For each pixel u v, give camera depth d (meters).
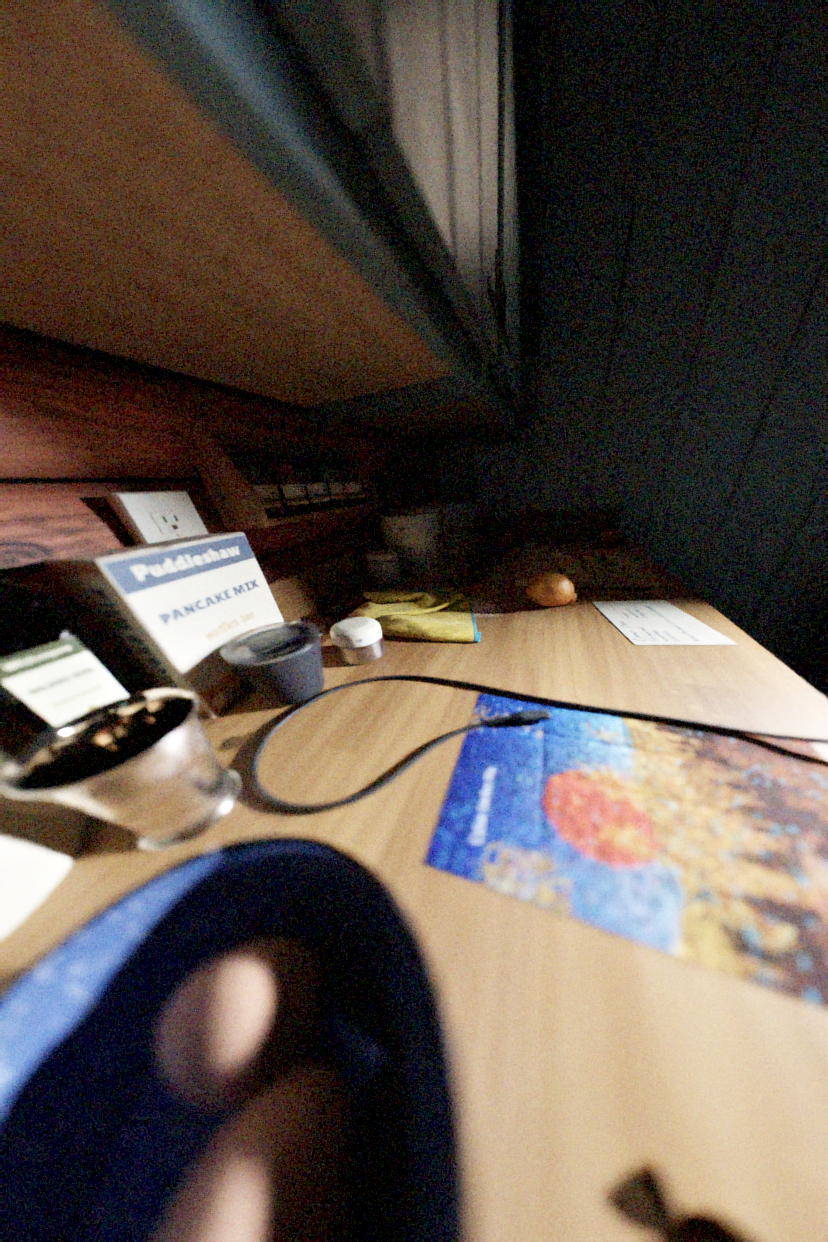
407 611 0.499
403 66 0.148
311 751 0.263
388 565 0.669
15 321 0.247
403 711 0.301
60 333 0.268
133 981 0.130
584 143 0.725
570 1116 0.104
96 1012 0.121
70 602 0.315
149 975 0.132
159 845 0.198
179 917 0.143
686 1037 0.116
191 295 0.236
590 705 0.280
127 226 0.175
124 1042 0.120
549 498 1.161
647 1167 0.093
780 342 0.791
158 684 0.305
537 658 0.368
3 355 0.257
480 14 0.243
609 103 0.688
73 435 0.295
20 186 0.149
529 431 1.067
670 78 0.650
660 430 0.957
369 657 0.386
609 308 0.853
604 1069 0.111
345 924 0.142
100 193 0.156
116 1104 0.110
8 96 0.118
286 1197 0.078
